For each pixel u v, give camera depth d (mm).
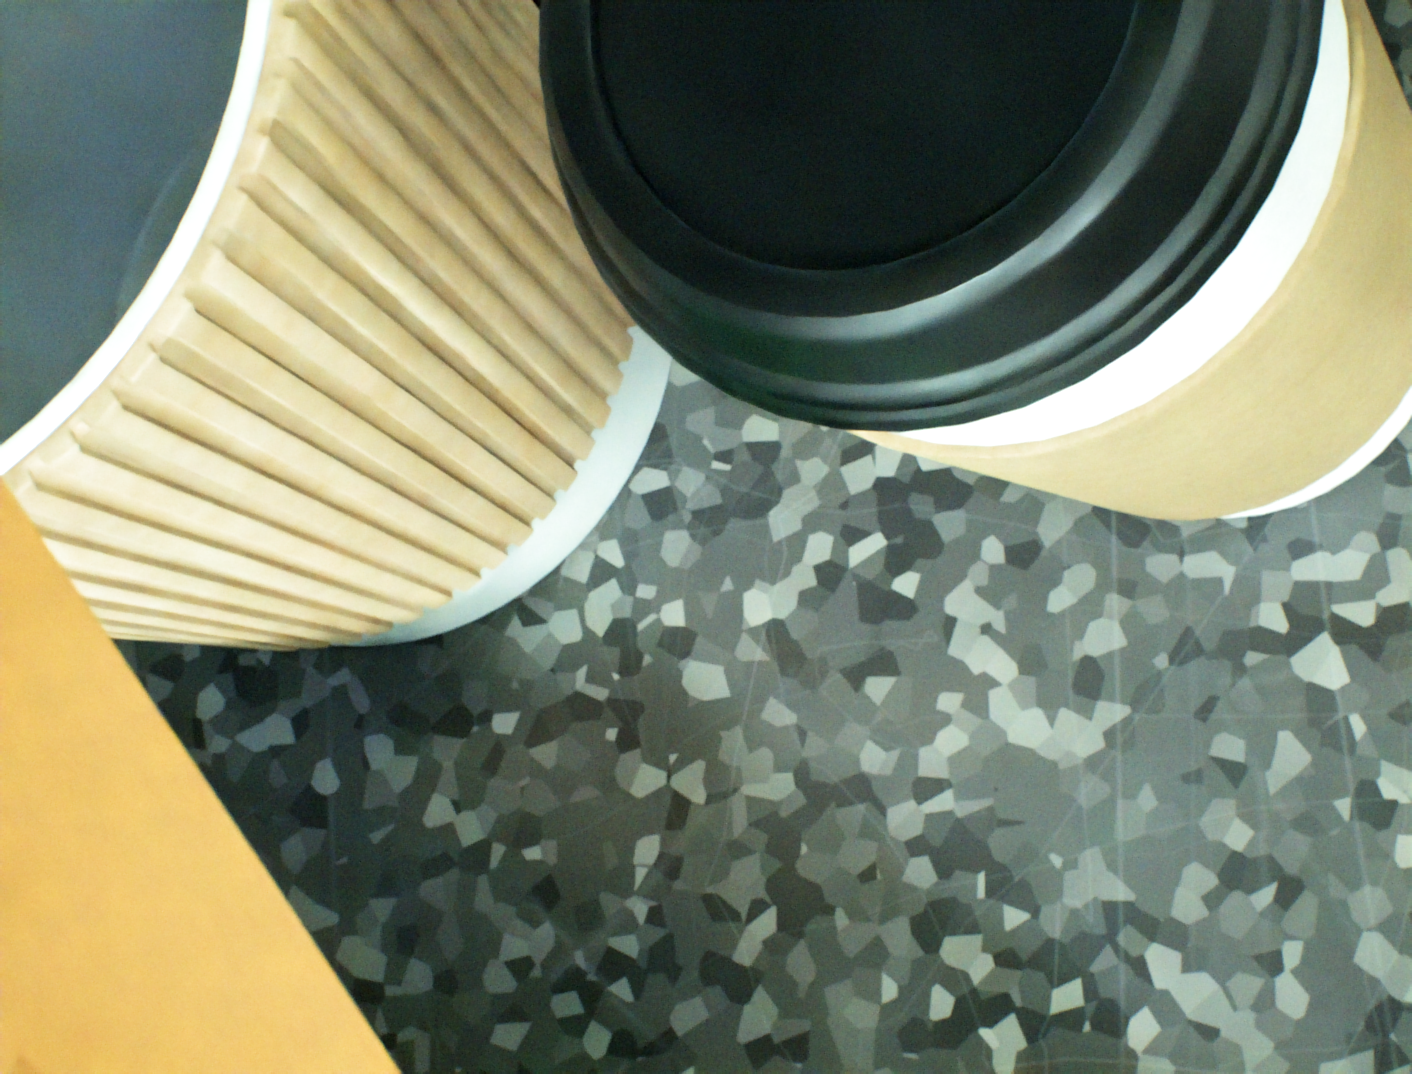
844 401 313
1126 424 329
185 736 447
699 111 315
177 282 325
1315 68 307
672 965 417
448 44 361
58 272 449
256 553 375
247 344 337
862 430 316
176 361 330
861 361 307
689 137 315
